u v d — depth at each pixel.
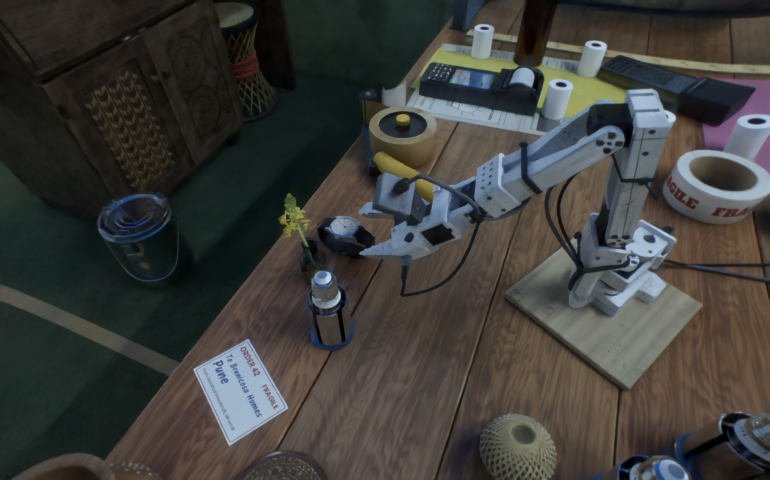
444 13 2.036
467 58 0.968
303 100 2.383
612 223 0.416
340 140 2.136
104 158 1.471
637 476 0.341
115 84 1.434
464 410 0.458
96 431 1.238
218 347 0.513
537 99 0.789
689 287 0.555
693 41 0.997
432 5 2.032
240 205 1.843
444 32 1.059
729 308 0.534
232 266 1.625
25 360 1.390
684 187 0.622
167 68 1.573
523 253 0.598
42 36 1.213
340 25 2.280
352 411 0.460
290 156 2.059
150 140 1.626
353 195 0.683
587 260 0.462
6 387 1.335
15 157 1.628
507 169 0.434
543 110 0.808
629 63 0.882
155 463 0.430
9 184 1.960
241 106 2.036
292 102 2.372
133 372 1.354
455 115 0.823
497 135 0.779
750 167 0.632
